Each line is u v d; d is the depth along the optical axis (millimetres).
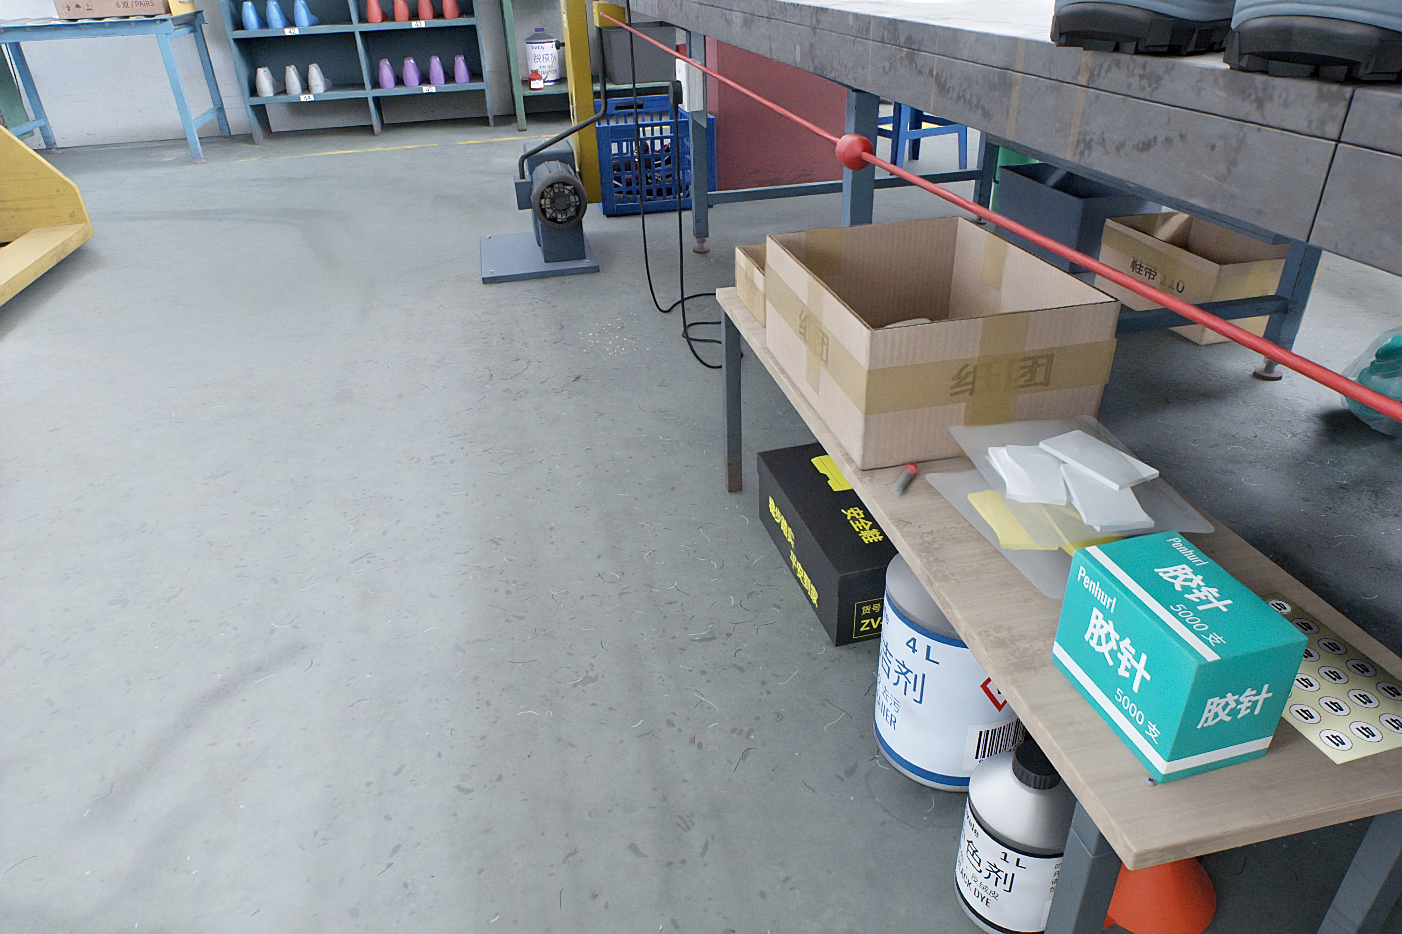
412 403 1892
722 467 1612
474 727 1094
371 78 4749
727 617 1254
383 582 1355
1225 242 2195
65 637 1272
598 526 1464
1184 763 564
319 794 1016
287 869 934
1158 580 587
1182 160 434
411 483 1606
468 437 1750
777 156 3280
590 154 2715
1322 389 1785
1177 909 832
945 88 648
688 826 960
